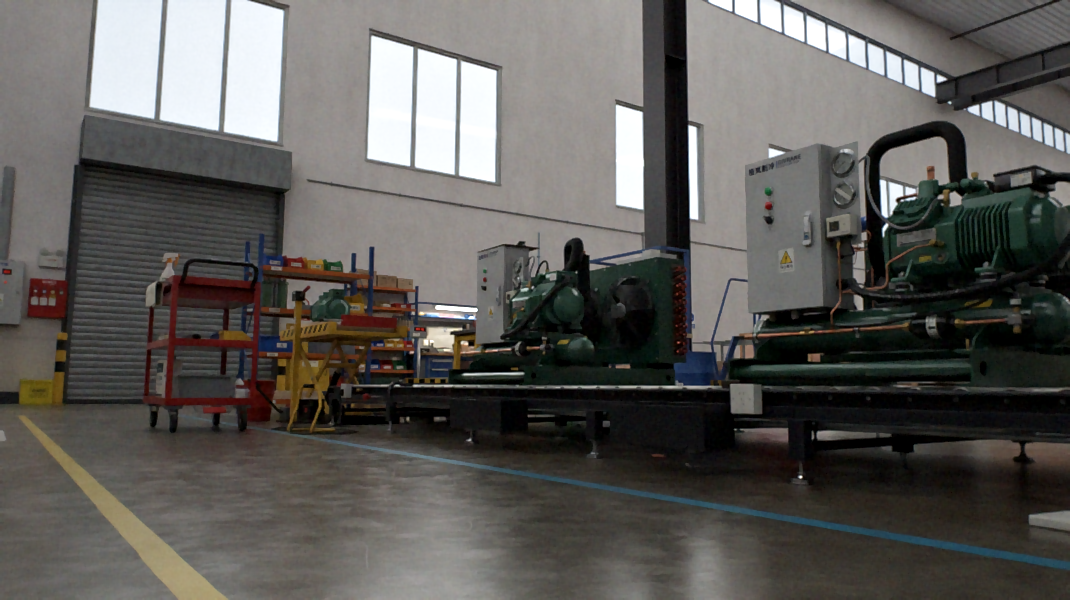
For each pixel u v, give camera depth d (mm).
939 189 2290
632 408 2492
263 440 3688
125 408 8417
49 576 1056
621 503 1760
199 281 4381
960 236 2069
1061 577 1091
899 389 2064
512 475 2302
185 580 1038
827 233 2420
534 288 3896
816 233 2437
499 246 4209
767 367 2468
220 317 11231
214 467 2466
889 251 2239
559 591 997
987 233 2011
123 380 10413
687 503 1764
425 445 3447
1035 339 1966
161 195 10974
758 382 2631
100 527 1420
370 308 7493
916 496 1910
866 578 1078
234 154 11226
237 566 1122
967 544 1320
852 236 2374
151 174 10924
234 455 2891
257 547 1255
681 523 1505
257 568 1111
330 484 2062
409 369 12881
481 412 3253
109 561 1148
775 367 2441
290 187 11657
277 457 2823
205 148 11001
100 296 10383
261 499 1782
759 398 2235
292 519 1519
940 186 2290
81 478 2150
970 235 2047
